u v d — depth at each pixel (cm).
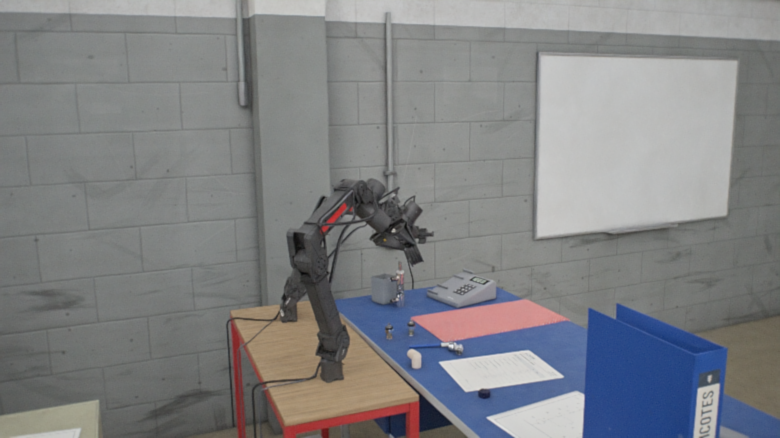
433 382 180.2
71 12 253.1
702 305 418.9
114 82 263.2
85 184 264.8
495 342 209.3
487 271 348.8
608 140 366.0
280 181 281.5
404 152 318.9
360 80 304.4
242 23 277.1
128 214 273.2
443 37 317.7
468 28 322.3
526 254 357.1
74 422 125.8
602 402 131.6
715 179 404.4
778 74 414.6
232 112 283.7
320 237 169.0
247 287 298.3
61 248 264.8
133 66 265.1
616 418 127.9
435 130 323.7
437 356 198.5
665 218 392.5
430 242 332.3
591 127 359.9
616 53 360.5
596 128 361.4
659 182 386.1
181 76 273.1
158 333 285.6
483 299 251.0
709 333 419.2
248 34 281.2
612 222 376.4
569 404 165.8
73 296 269.4
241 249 294.5
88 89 259.8
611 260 382.1
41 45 250.8
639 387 121.2
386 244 191.9
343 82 301.3
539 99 343.1
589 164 363.3
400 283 245.1
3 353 262.0
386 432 222.7
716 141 399.7
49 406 272.1
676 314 410.6
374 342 210.7
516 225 351.6
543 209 355.5
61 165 260.2
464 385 177.8
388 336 213.2
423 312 239.9
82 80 258.5
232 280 295.1
